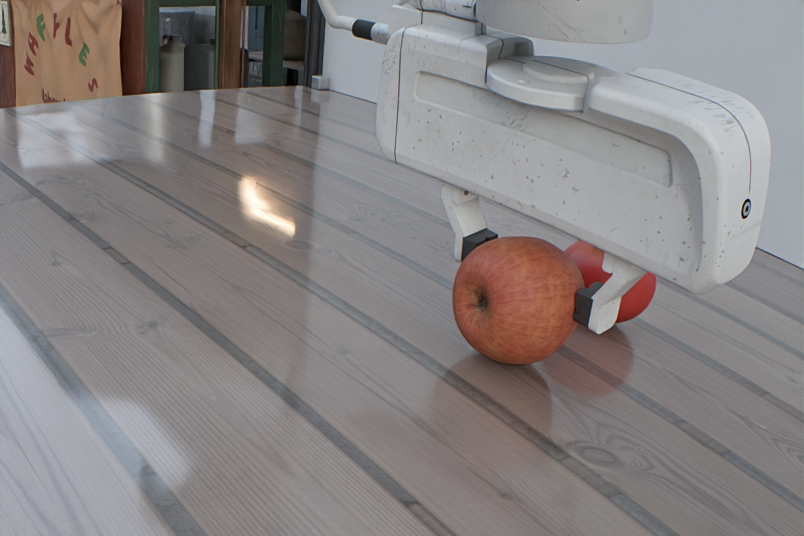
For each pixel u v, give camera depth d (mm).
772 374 410
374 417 363
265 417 363
